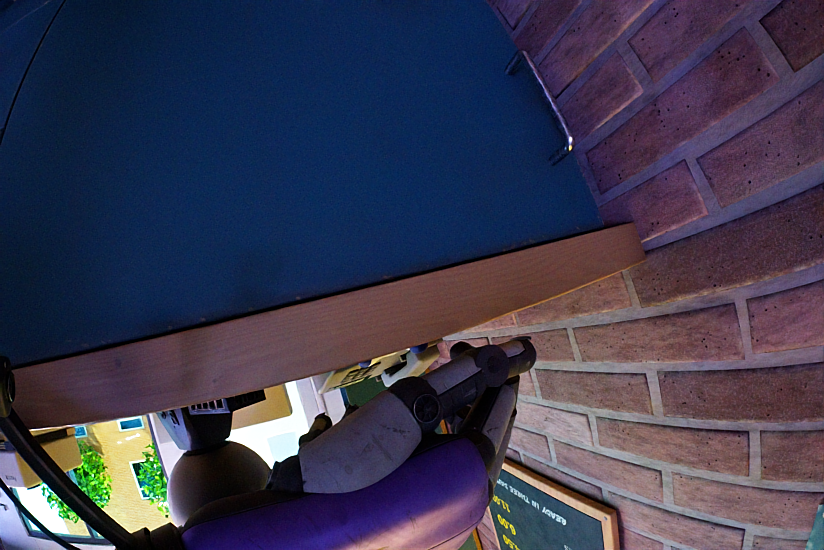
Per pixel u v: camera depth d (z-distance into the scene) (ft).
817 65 0.230
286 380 0.502
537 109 1.002
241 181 0.660
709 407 0.671
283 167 0.696
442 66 0.926
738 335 0.586
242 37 0.755
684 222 0.709
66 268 0.487
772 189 0.451
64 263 0.487
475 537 2.795
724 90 0.493
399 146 0.797
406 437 0.514
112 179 0.564
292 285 0.640
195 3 0.742
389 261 0.713
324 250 0.678
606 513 1.038
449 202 0.796
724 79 0.481
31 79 0.502
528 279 0.685
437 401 0.569
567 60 0.924
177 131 0.639
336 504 0.404
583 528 1.172
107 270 0.523
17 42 0.474
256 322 0.511
